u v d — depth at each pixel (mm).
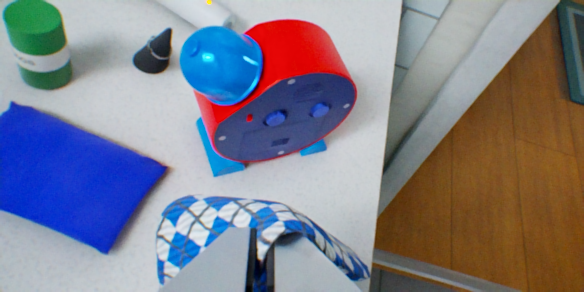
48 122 359
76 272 330
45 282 323
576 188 1695
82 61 415
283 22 347
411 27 684
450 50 717
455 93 762
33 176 338
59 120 365
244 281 136
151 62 415
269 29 341
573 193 1678
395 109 830
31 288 319
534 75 1959
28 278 322
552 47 2091
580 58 2093
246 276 143
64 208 331
